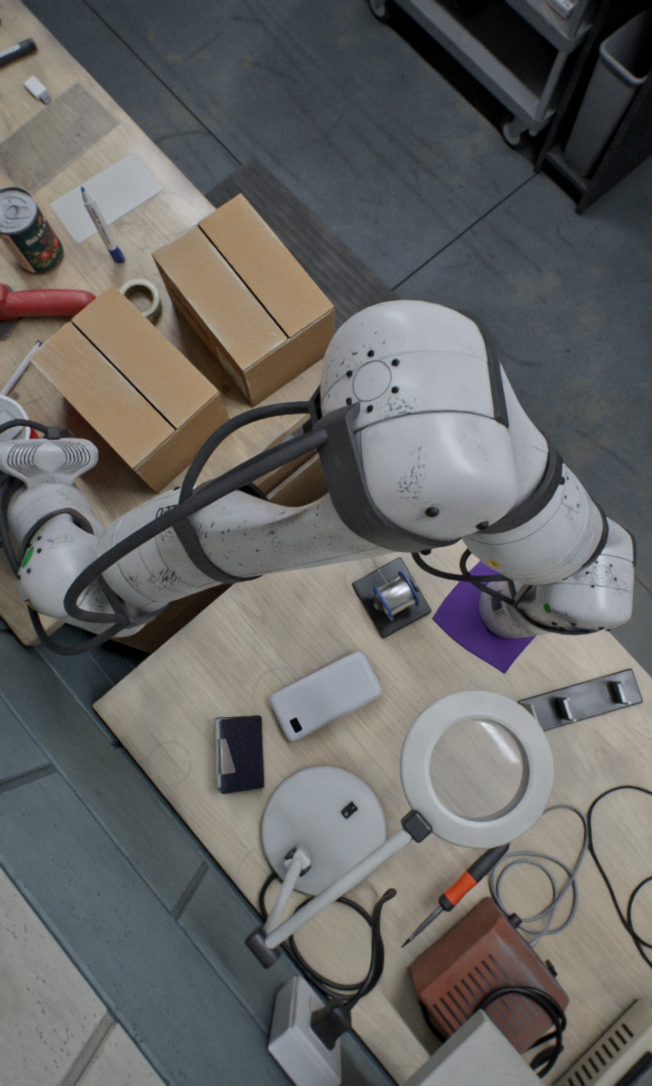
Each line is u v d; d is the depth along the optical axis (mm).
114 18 2042
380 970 895
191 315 899
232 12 2046
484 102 1997
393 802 936
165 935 661
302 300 849
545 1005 803
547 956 904
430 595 981
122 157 1015
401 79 2009
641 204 1945
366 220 1935
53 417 950
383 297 1893
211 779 940
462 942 848
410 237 1926
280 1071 655
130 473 937
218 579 421
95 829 700
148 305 977
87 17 2042
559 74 1651
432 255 1917
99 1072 448
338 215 1937
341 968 902
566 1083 857
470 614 976
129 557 447
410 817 614
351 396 316
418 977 849
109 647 1297
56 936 521
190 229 865
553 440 1831
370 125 1984
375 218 1936
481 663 966
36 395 955
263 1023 698
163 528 316
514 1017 810
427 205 1942
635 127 1661
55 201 1003
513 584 781
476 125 1985
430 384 303
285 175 1957
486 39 1857
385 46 2027
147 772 941
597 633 973
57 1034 442
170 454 863
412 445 296
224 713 954
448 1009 811
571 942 907
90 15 2043
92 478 936
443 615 976
